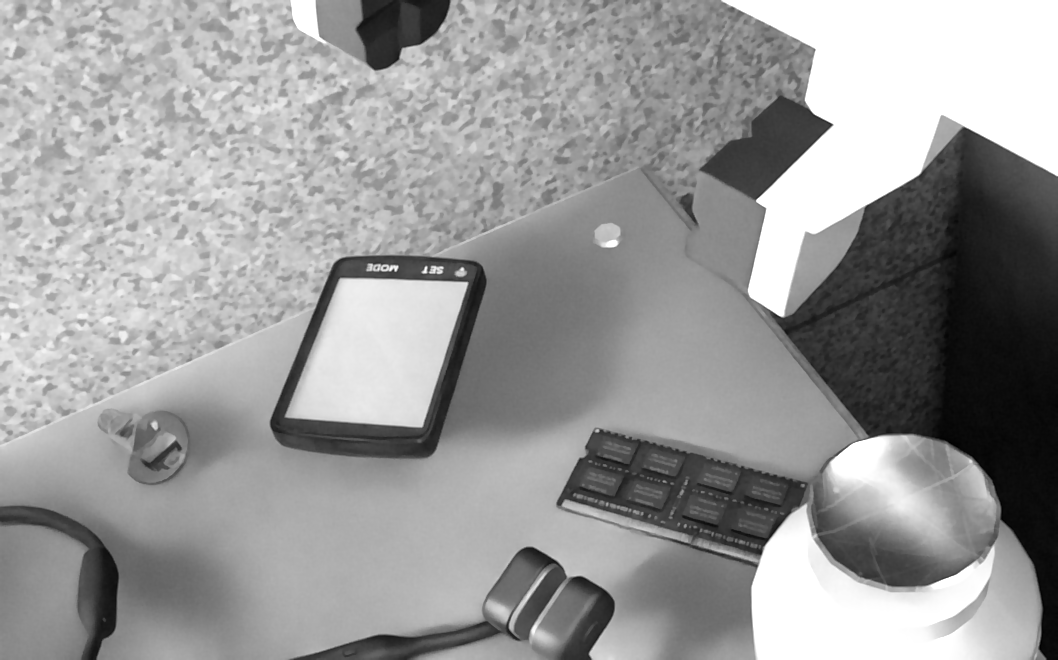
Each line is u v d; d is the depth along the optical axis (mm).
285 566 407
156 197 451
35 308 459
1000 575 290
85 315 470
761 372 425
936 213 630
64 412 494
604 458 410
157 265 469
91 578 387
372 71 453
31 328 464
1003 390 638
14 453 457
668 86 511
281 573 405
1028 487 654
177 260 471
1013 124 112
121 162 436
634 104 510
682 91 516
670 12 488
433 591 392
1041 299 571
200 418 453
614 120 511
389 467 425
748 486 395
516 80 480
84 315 470
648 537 392
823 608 290
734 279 163
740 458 405
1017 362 614
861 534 277
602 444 413
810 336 652
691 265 460
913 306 672
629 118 514
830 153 138
